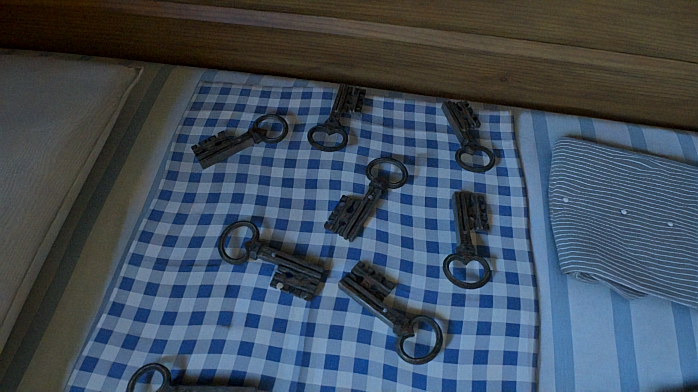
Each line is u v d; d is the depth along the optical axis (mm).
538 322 491
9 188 457
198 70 707
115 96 578
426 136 632
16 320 494
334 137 628
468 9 623
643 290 497
